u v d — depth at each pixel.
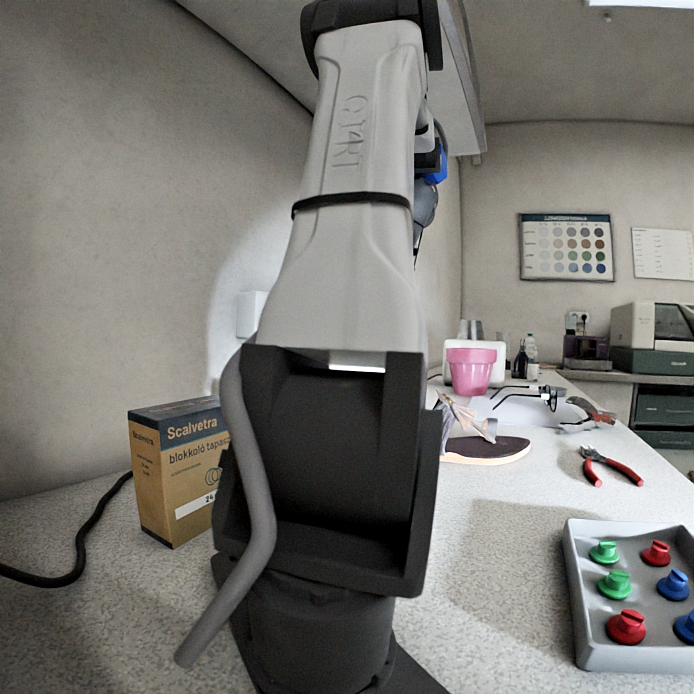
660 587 0.126
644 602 0.123
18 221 0.213
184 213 0.387
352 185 0.126
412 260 0.151
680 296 1.661
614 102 1.595
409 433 0.101
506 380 1.204
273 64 0.451
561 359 2.099
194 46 0.346
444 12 0.325
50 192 0.236
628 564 0.162
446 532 0.247
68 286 0.267
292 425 0.113
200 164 0.398
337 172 0.130
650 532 0.180
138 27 0.266
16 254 0.216
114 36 0.245
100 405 0.303
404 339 0.111
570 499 0.280
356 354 0.124
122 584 0.153
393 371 0.106
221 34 0.369
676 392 1.608
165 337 0.379
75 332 0.277
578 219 1.995
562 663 0.103
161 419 0.201
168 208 0.365
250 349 0.121
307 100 0.559
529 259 2.182
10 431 0.215
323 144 0.137
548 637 0.123
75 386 0.278
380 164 0.127
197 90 0.370
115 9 0.232
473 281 2.392
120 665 0.096
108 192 0.293
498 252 2.297
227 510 0.115
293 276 0.126
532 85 1.696
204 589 0.167
